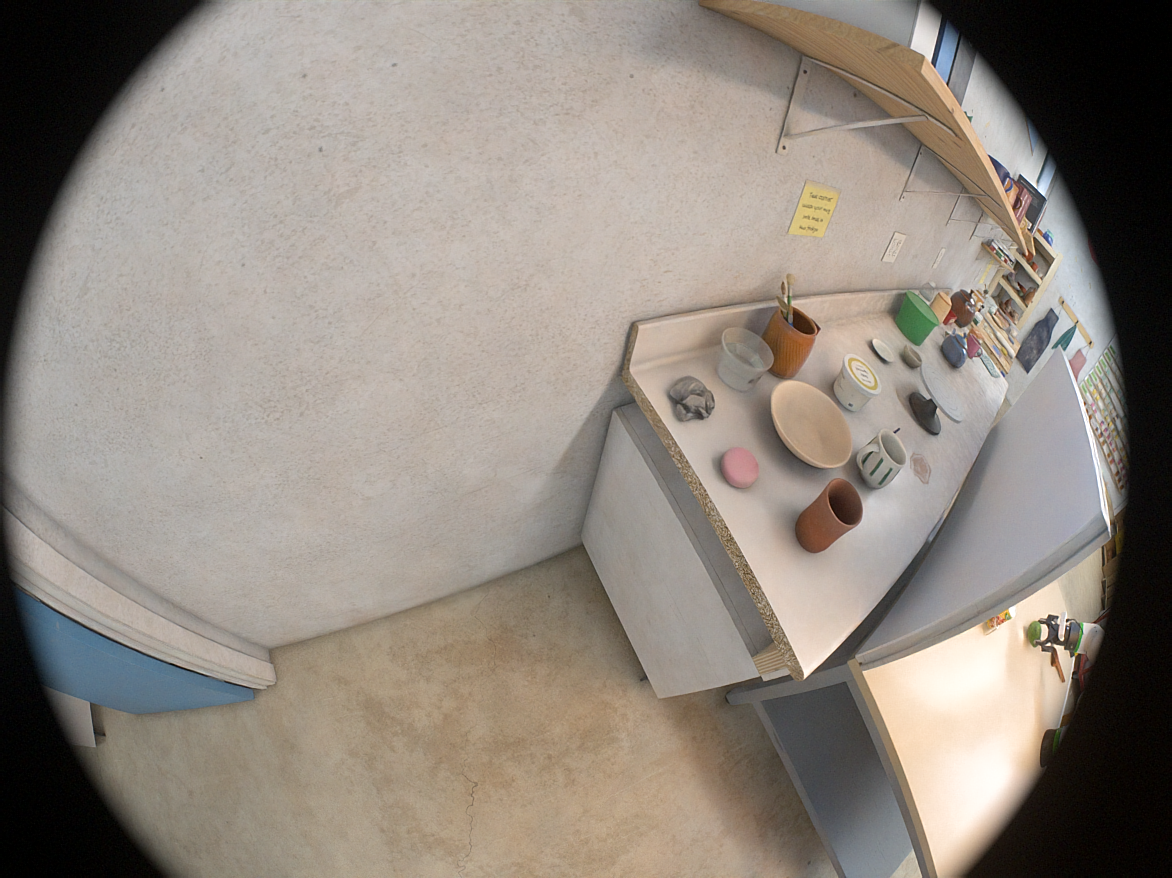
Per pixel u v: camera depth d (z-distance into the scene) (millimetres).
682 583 811
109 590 416
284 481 612
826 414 725
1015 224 407
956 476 727
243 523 628
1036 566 231
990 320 1588
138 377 306
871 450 624
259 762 887
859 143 485
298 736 995
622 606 1217
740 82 362
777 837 889
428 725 1118
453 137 338
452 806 966
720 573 708
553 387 757
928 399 807
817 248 722
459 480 858
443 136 332
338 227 359
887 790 759
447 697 1181
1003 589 290
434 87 279
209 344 359
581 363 737
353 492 728
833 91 378
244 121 199
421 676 1208
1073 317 1346
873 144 490
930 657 602
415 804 948
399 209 381
